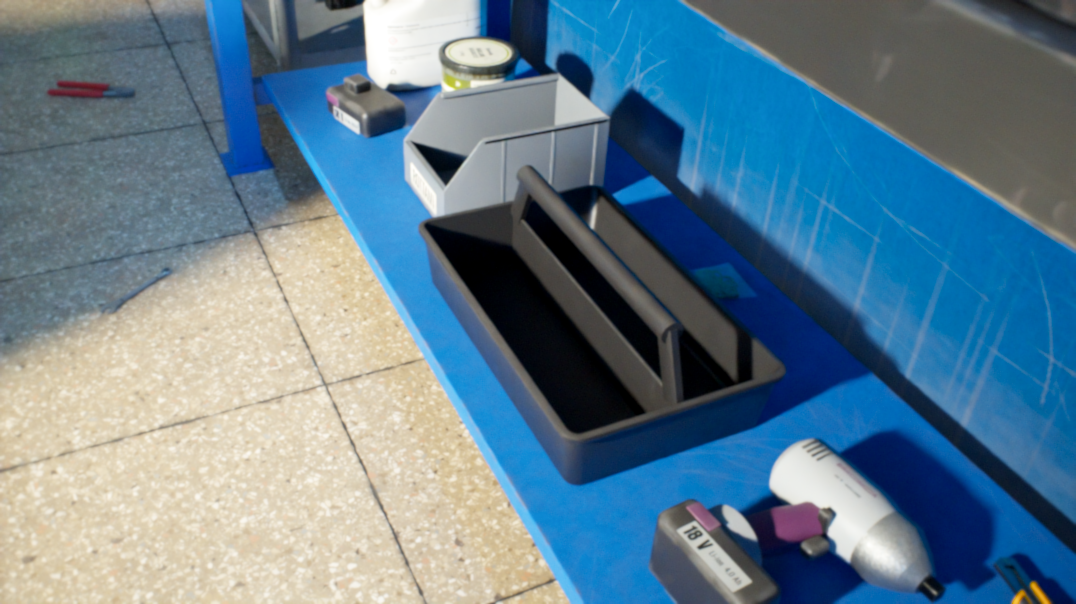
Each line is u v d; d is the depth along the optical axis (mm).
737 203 1370
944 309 1069
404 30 1564
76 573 1050
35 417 1231
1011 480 1041
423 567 1075
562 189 1337
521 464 970
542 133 1270
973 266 1020
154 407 1254
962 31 232
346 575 1062
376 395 1289
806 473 890
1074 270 914
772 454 997
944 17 236
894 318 1142
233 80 1639
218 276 1482
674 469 974
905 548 829
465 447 1222
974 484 976
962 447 1093
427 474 1183
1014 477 1036
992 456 1057
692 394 1057
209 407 1258
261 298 1444
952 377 1082
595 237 1027
